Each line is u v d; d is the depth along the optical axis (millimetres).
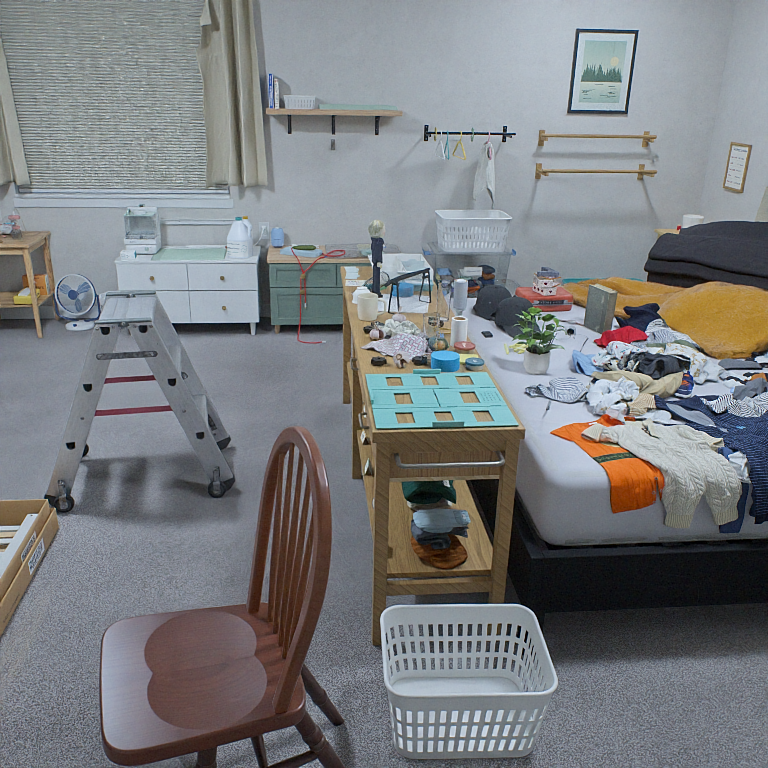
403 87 5045
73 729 2058
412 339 2693
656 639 2433
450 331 2924
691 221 5208
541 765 1980
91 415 2972
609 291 3368
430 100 5092
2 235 4990
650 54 5110
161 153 5113
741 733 2090
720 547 2282
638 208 5503
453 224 4928
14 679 2222
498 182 5340
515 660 2233
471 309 3764
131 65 4896
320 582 1414
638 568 2261
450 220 4915
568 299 3732
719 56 5156
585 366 2997
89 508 3089
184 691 1619
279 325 5157
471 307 3797
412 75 5022
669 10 5017
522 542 2299
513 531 2399
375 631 2360
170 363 2965
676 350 2962
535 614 2298
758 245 3721
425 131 5160
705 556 2267
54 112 4960
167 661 1695
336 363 4680
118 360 4655
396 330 2882
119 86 4922
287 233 5339
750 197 4906
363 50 4938
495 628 2219
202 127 5074
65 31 4786
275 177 5188
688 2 5009
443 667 2300
